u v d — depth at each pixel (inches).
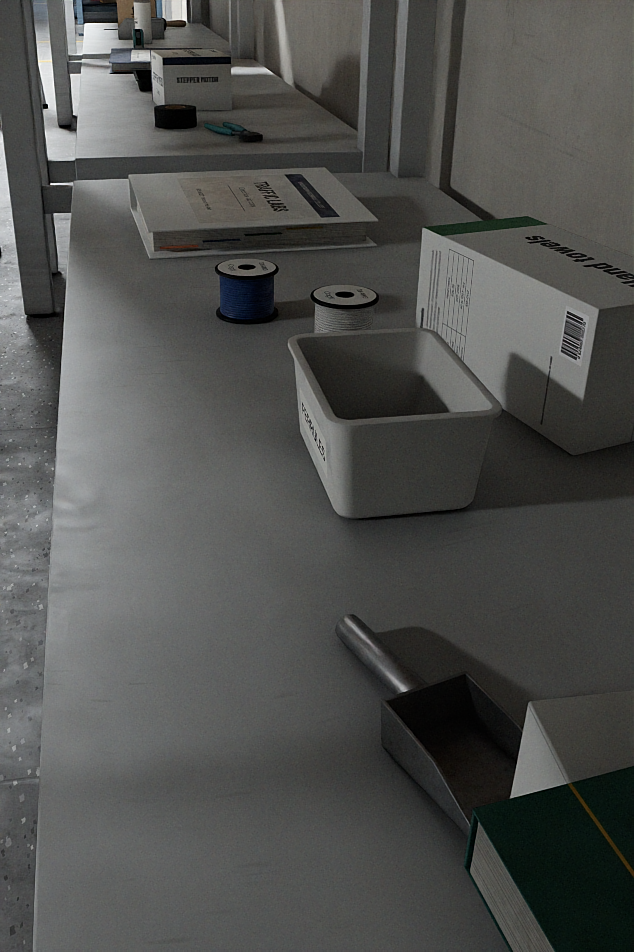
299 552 24.08
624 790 10.58
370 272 44.59
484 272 31.09
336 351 28.95
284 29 115.93
